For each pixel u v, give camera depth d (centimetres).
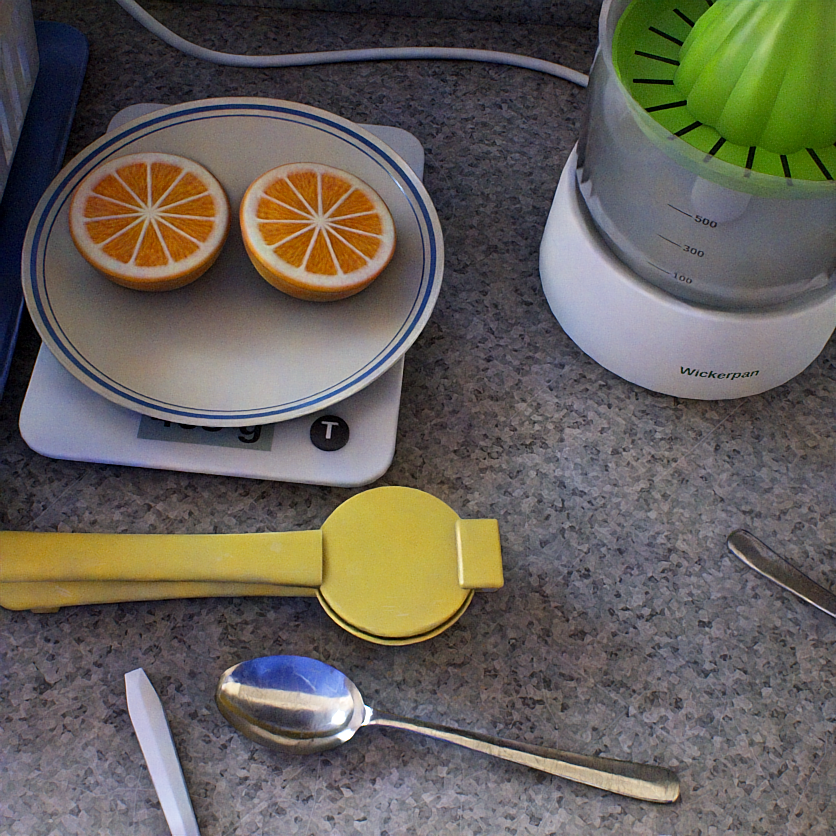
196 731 45.9
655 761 46.1
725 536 51.5
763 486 53.0
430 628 44.9
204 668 47.2
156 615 48.3
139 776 44.8
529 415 54.4
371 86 65.4
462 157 62.9
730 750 46.5
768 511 52.3
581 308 53.4
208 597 48.8
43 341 53.1
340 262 51.7
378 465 50.5
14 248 57.8
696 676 48.0
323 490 51.8
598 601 49.6
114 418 51.1
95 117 63.1
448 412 54.3
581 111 65.2
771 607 49.8
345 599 45.1
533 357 56.1
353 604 45.0
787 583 50.1
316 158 58.5
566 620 49.1
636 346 52.1
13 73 57.1
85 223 51.6
